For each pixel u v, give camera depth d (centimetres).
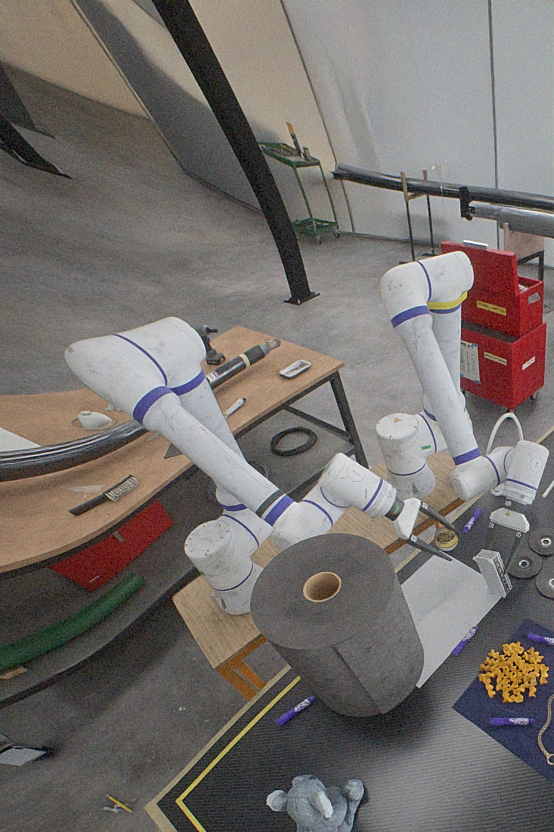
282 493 116.3
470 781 116.9
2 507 190.1
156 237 669.8
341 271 587.2
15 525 184.2
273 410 237.7
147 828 196.3
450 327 141.1
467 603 148.4
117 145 841.5
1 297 499.2
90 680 239.8
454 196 484.8
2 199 629.7
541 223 366.2
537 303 321.8
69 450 197.0
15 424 224.9
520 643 139.7
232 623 154.9
